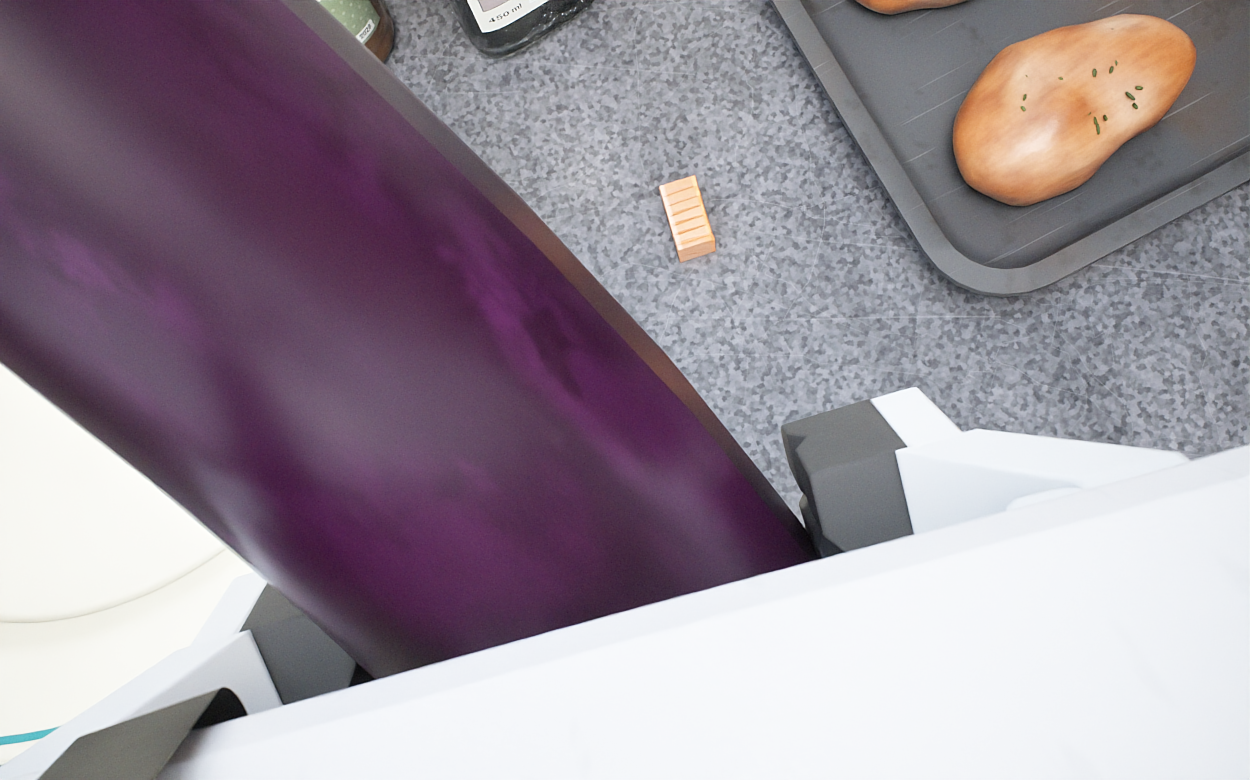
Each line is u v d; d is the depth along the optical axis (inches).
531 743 2.33
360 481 3.23
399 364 3.15
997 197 16.61
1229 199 16.72
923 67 17.77
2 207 2.75
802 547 4.45
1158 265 16.68
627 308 17.76
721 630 2.51
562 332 3.51
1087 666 2.06
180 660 4.05
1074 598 2.26
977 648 2.20
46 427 18.53
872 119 17.06
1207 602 2.13
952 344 16.88
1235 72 17.02
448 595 3.47
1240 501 2.40
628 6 18.84
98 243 2.82
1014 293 16.22
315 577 3.47
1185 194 16.13
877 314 17.14
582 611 3.60
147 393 3.04
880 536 4.11
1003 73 16.42
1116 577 2.28
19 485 18.39
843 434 4.27
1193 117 16.98
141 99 2.77
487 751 2.35
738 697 2.27
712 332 17.47
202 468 3.21
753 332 17.37
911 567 2.53
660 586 3.73
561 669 2.55
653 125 18.33
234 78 2.91
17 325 2.96
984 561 2.47
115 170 2.77
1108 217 16.78
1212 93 17.01
